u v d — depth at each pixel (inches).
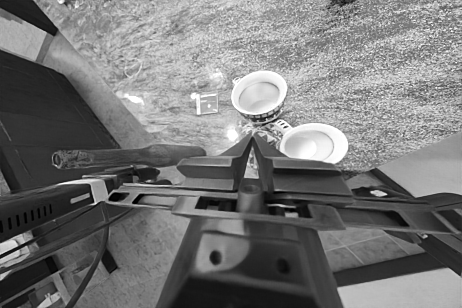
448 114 7.32
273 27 9.94
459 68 7.08
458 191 19.34
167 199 2.72
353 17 8.37
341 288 35.76
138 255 70.31
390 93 8.05
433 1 7.22
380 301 29.75
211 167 2.12
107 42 16.18
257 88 8.85
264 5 10.04
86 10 17.09
